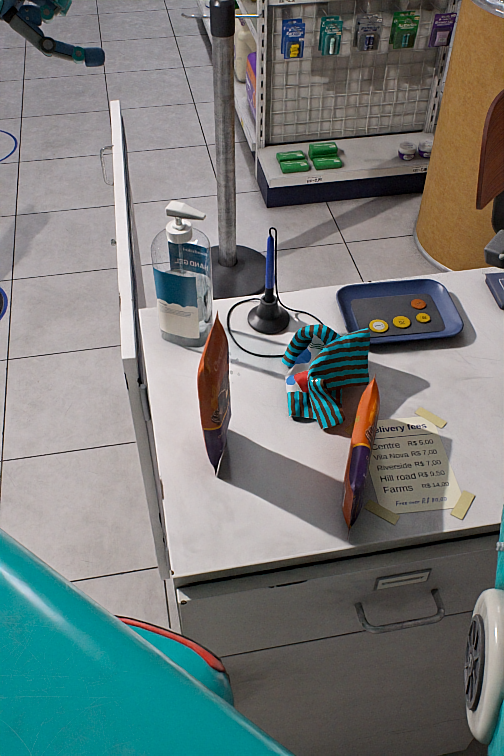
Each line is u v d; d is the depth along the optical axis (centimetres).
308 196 289.5
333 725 117.8
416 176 292.3
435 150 247.7
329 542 81.2
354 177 282.9
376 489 86.1
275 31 263.4
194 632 84.2
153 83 366.2
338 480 87.0
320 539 81.5
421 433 92.0
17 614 27.9
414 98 292.7
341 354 92.9
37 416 214.5
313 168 282.3
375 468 88.2
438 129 244.0
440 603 86.6
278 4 255.2
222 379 79.0
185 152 319.6
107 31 411.3
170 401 95.6
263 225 281.8
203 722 25.6
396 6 262.1
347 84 281.8
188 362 100.6
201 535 81.8
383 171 283.4
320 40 258.3
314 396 91.4
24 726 24.8
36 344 235.6
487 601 45.6
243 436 91.6
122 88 362.2
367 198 295.1
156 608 173.4
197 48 395.8
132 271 133.7
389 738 128.8
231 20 195.5
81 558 182.4
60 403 218.1
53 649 26.9
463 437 91.7
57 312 246.4
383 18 267.3
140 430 125.1
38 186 300.2
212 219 284.5
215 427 81.6
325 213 287.6
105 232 278.2
